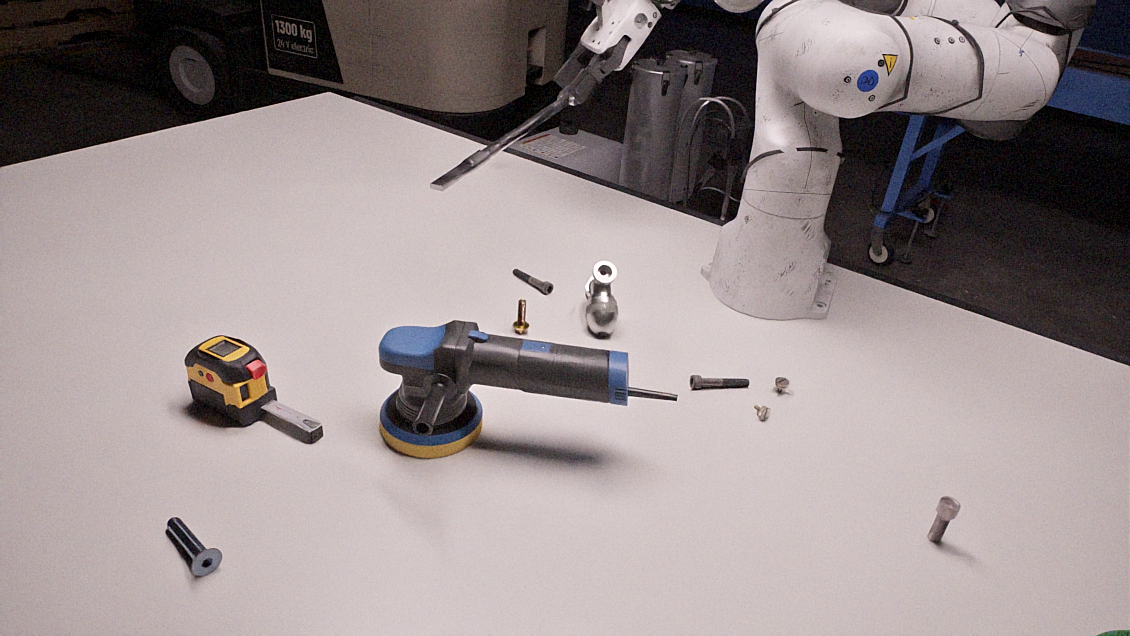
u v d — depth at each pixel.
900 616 0.642
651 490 0.740
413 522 0.679
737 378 0.893
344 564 0.635
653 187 2.356
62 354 0.833
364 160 1.373
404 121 1.567
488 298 1.012
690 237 1.226
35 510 0.653
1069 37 0.952
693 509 0.724
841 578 0.670
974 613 0.651
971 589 0.673
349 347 0.892
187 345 0.867
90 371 0.813
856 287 1.133
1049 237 3.289
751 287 1.025
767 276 1.012
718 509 0.727
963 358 0.994
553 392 0.725
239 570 0.621
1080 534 0.743
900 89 0.869
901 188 2.792
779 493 0.752
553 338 0.946
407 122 1.564
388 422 0.754
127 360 0.834
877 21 0.833
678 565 0.666
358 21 2.956
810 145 0.937
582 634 0.600
